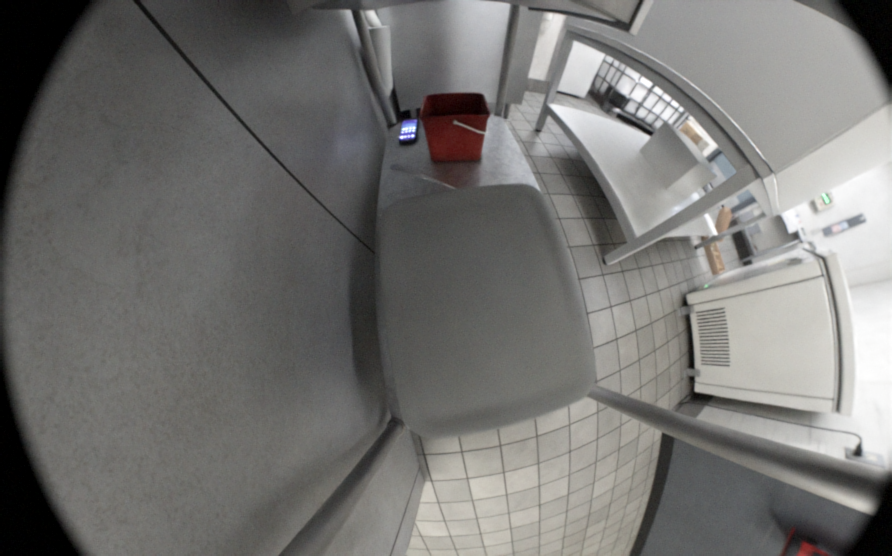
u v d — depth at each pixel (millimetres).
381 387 444
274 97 105
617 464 470
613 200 566
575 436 535
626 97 884
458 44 436
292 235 214
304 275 241
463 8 253
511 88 704
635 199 544
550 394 251
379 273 454
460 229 317
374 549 110
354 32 209
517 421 238
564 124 672
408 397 246
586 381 251
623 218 541
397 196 513
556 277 298
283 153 166
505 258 305
